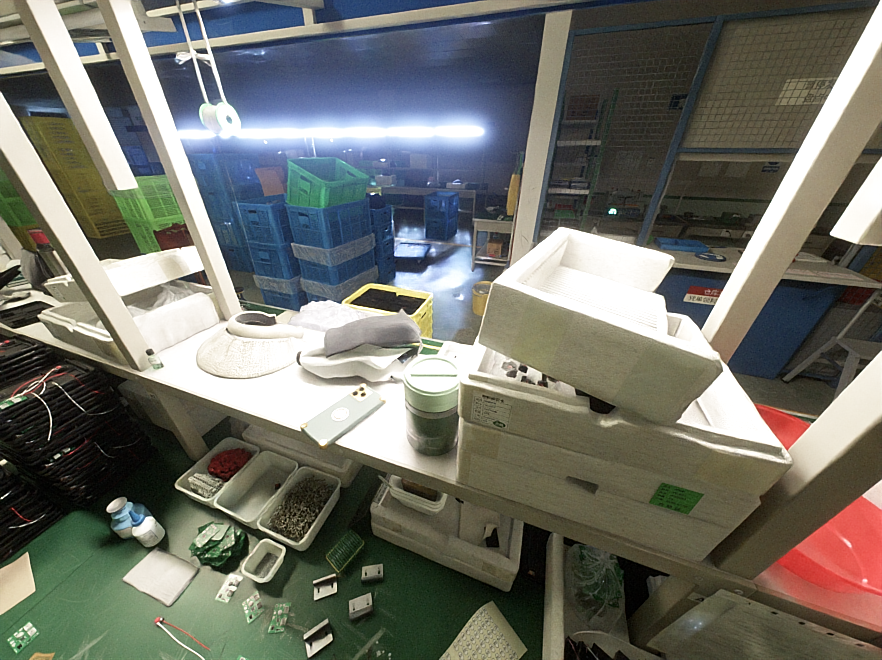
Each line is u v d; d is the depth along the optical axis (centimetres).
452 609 63.4
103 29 112.1
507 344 37.8
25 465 72.3
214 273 86.8
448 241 583.3
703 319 235.9
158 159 1510.4
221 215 402.1
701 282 224.5
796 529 33.1
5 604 63.8
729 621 40.9
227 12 118.0
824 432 29.6
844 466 28.2
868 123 34.2
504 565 61.4
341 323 133.6
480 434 42.4
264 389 69.1
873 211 29.0
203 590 66.0
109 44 142.7
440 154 1053.0
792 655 39.8
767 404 216.7
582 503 42.4
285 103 1154.1
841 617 35.8
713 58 176.1
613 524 42.3
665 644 52.7
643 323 45.5
